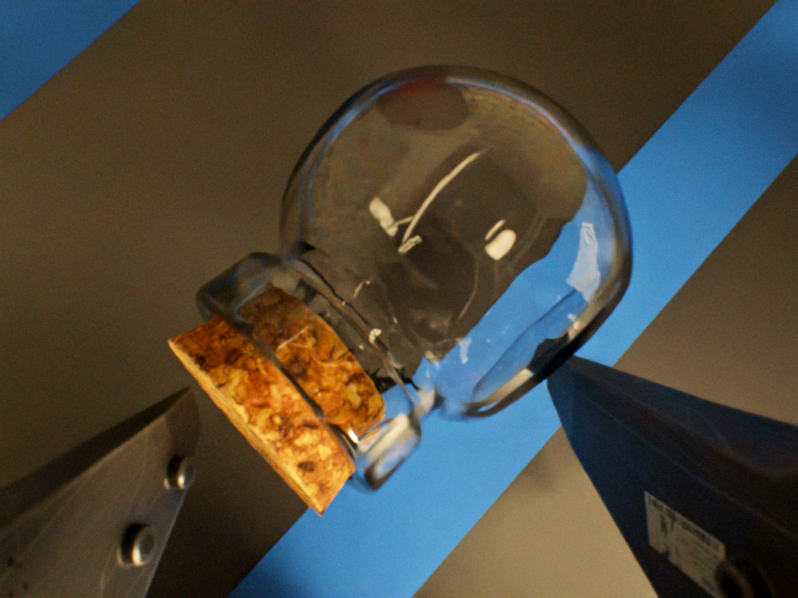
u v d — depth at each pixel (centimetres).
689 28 17.6
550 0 17.8
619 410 8.4
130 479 8.2
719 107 17.1
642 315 16.0
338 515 15.0
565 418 10.5
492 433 15.4
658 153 16.8
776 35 17.5
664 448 7.4
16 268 16.3
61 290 16.1
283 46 17.5
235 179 16.7
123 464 8.1
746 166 16.8
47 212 16.6
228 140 17.0
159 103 17.2
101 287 16.2
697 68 17.4
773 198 16.6
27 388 15.6
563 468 15.2
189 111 17.1
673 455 7.2
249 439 10.6
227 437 15.4
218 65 17.4
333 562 14.8
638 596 14.7
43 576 6.4
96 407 15.6
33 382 15.7
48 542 6.6
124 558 7.9
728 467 6.3
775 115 17.1
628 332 15.9
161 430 9.2
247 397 7.9
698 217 16.5
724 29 17.6
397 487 15.1
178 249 16.4
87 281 16.2
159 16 17.7
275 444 7.8
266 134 17.0
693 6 17.7
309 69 17.4
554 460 15.3
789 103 17.1
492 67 17.4
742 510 6.2
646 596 14.7
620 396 8.3
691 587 7.3
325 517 15.0
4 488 7.0
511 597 14.7
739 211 16.5
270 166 16.8
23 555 6.2
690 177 16.7
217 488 15.2
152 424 8.9
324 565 14.8
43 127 17.0
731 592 6.1
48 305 16.1
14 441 15.4
